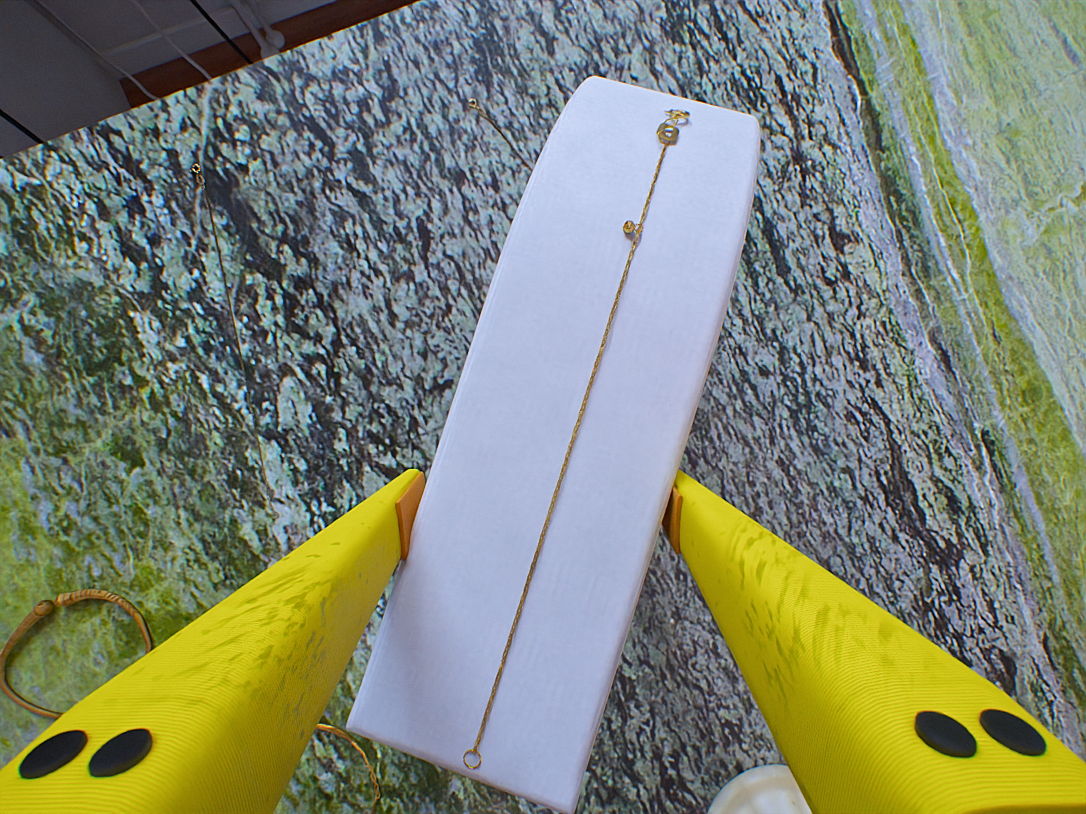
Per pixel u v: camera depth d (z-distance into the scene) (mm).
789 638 60
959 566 275
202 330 253
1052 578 278
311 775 251
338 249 258
